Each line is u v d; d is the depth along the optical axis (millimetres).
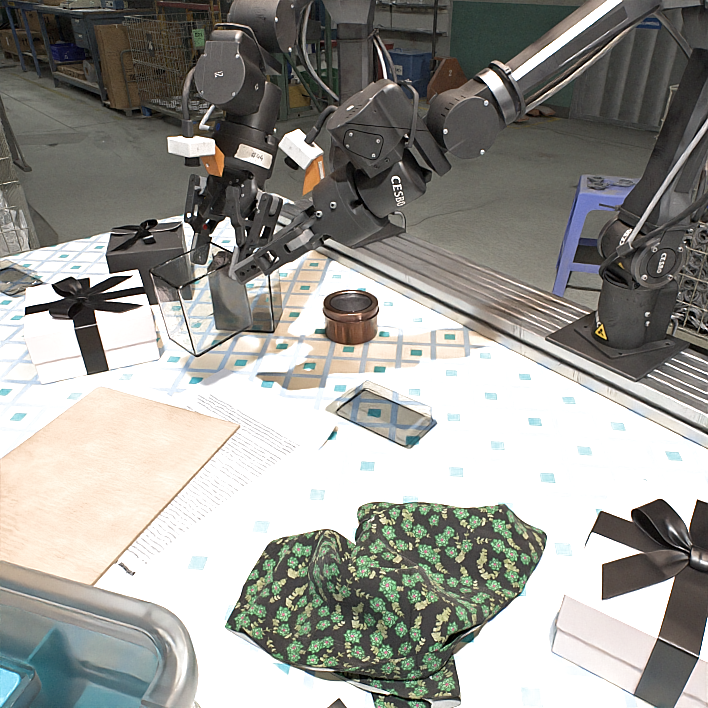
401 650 467
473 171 4301
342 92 999
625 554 474
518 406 752
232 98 629
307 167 624
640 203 699
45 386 798
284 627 501
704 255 2051
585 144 4906
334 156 1054
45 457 675
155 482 640
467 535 542
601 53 628
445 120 570
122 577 546
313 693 459
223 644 492
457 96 579
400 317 944
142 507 611
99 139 5201
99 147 4970
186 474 650
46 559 559
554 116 5794
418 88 6608
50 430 715
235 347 875
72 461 668
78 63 7672
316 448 687
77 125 5668
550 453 680
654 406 723
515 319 852
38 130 5509
